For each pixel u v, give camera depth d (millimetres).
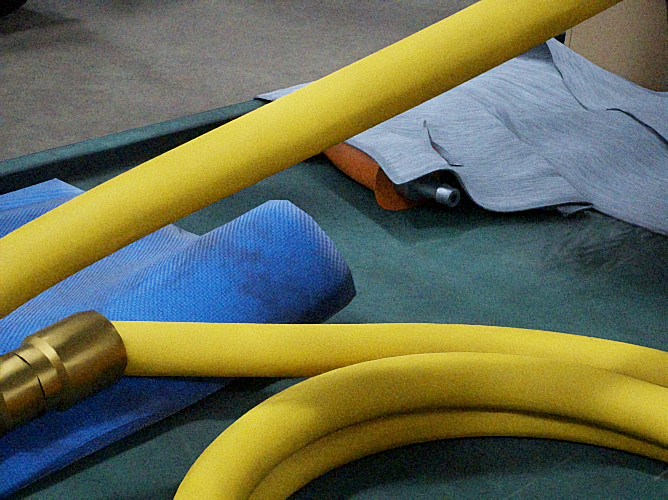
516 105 715
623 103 744
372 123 334
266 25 1766
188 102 1460
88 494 383
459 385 403
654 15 762
